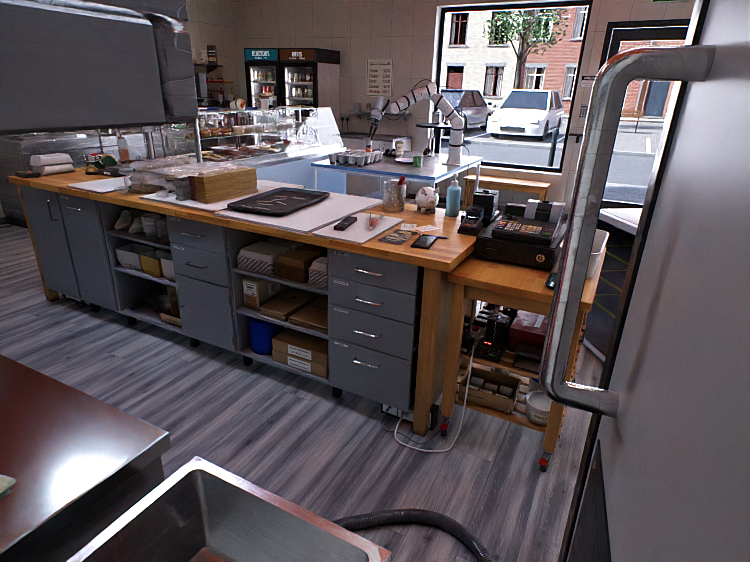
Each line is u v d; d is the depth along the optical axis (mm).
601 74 271
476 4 5823
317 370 2464
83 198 2872
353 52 6699
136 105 114
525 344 2130
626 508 269
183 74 124
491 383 2372
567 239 307
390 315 2095
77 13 99
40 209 3126
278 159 4208
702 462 176
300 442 2199
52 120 99
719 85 232
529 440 2256
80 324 3188
